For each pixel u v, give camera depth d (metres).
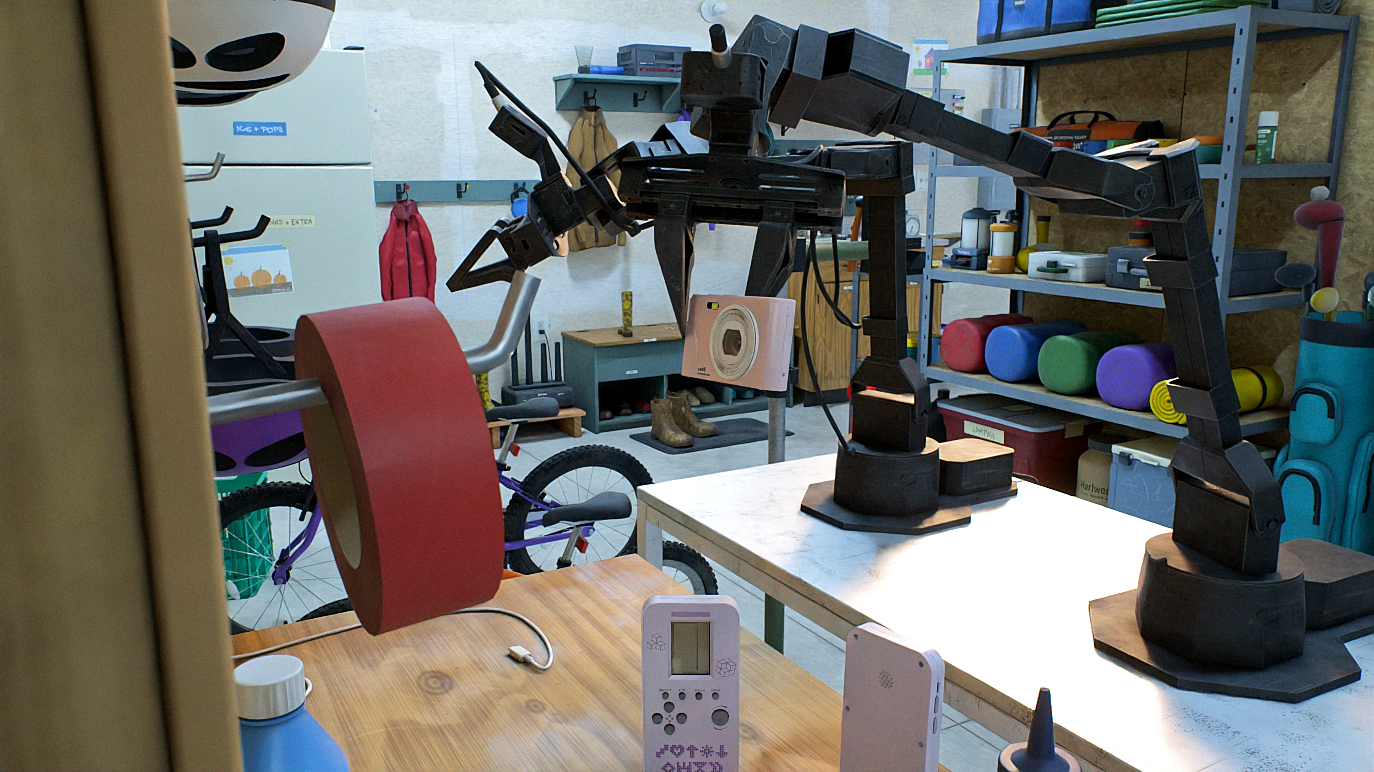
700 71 0.624
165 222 0.077
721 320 0.659
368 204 4.166
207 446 0.082
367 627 0.177
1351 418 2.915
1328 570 0.973
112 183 0.075
